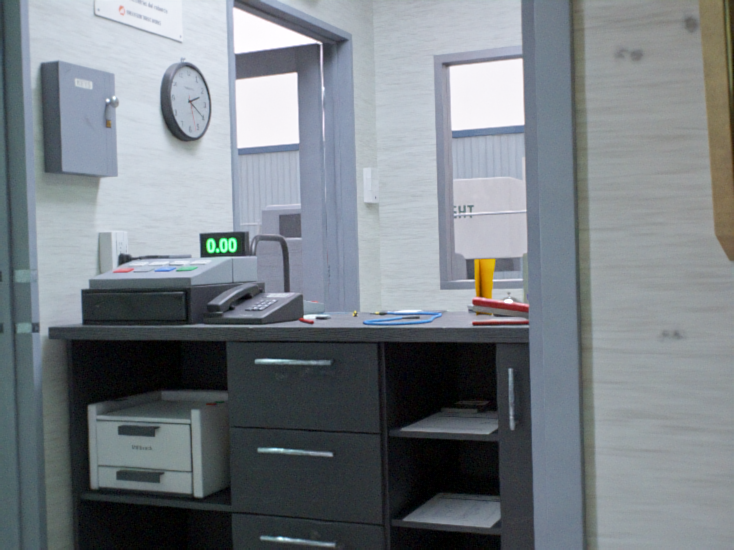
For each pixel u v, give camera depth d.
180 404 2.988
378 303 4.878
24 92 2.702
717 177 0.701
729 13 0.691
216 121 3.589
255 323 2.572
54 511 2.794
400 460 2.495
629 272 0.878
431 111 4.779
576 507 0.891
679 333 0.863
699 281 0.855
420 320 2.560
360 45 4.742
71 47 2.895
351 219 4.626
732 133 0.695
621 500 0.887
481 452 2.872
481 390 2.867
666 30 0.860
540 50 0.892
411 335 2.338
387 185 4.881
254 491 2.551
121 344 2.995
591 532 0.898
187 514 3.281
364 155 4.760
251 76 4.772
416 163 4.817
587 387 0.896
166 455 2.726
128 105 3.130
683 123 0.857
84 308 2.772
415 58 4.804
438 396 2.752
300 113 4.663
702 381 0.857
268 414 2.528
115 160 2.967
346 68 4.614
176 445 2.712
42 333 2.765
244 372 2.553
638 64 0.870
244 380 2.553
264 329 2.495
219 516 3.232
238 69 4.802
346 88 4.617
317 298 4.653
